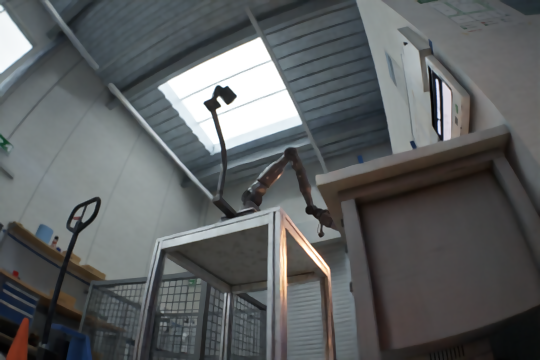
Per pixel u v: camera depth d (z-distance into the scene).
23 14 2.963
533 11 1.029
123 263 4.392
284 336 0.667
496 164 0.654
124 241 4.564
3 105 2.723
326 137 5.631
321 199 5.831
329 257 4.942
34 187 3.116
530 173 0.574
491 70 0.778
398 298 0.622
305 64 4.677
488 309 0.498
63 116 3.814
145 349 0.808
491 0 1.073
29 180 3.053
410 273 0.647
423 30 1.100
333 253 4.951
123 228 4.627
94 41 4.098
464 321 0.511
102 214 4.254
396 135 3.039
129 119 5.411
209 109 1.111
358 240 0.719
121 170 4.923
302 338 4.148
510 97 0.678
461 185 0.721
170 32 4.193
